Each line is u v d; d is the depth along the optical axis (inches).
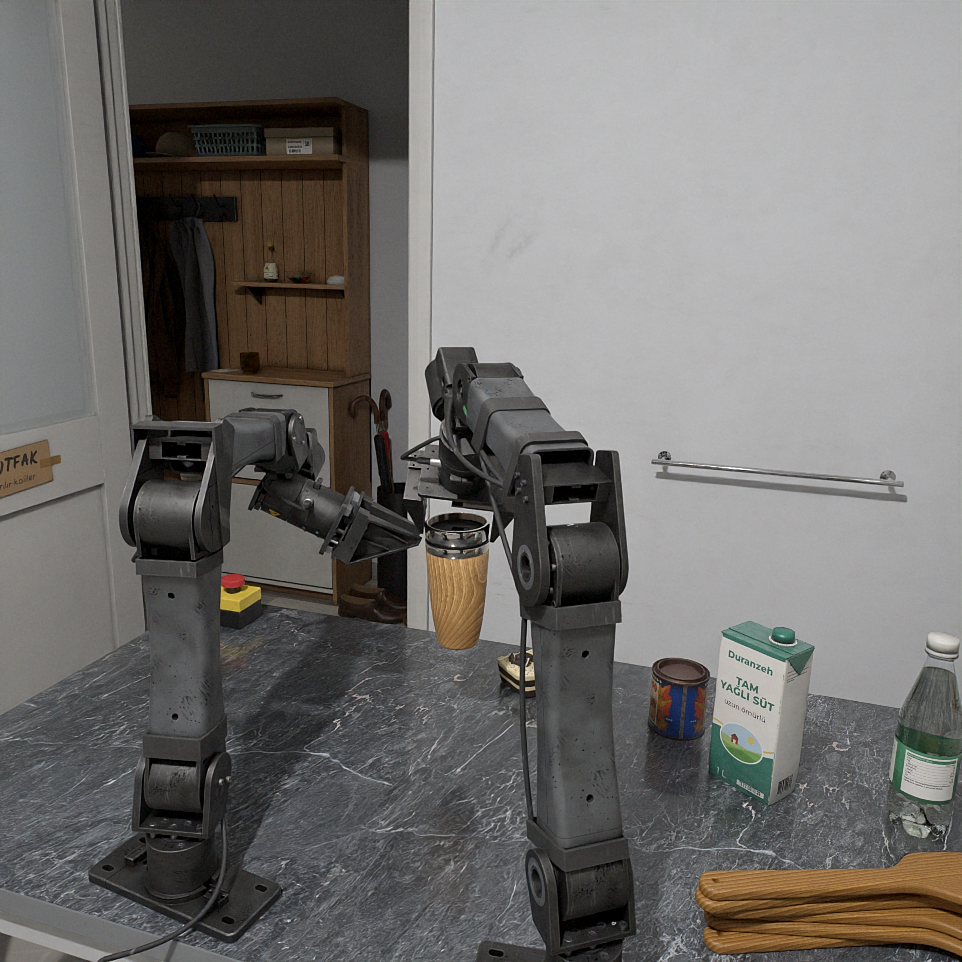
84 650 82.30
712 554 68.75
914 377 61.10
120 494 84.33
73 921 32.02
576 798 26.82
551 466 27.34
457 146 67.88
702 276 64.15
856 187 59.56
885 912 30.99
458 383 34.28
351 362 135.05
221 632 56.00
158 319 145.99
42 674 77.36
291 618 58.49
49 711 45.74
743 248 62.79
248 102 126.83
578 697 26.92
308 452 42.91
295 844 35.66
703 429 66.71
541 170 66.19
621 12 61.84
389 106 131.43
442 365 36.98
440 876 33.99
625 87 62.89
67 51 72.88
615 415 68.71
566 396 69.66
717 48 60.38
